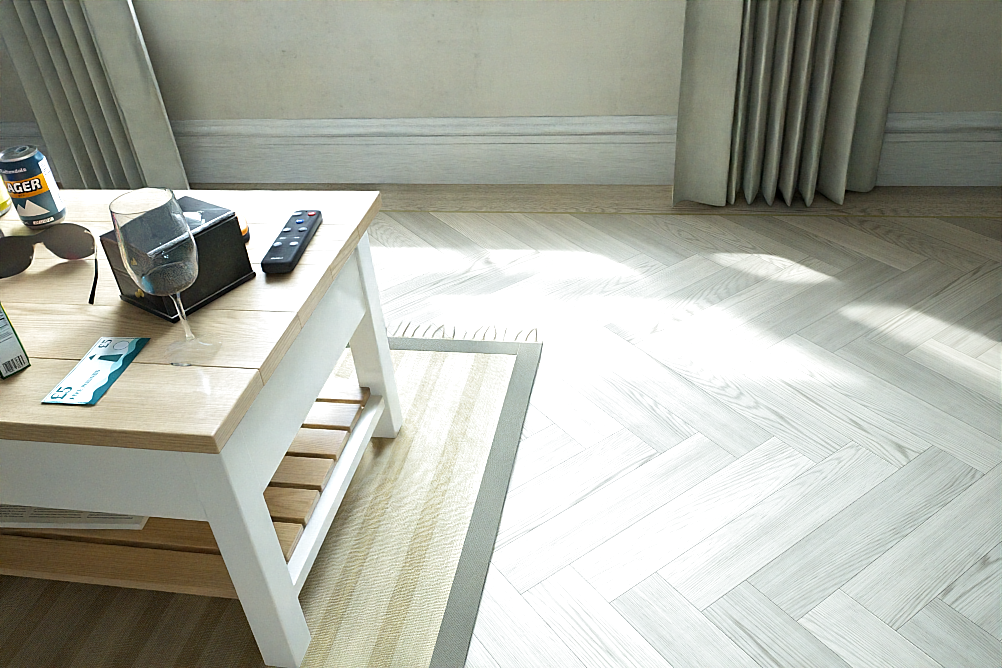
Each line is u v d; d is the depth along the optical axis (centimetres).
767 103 207.5
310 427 139.2
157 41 234.8
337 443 134.3
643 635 115.2
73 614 124.9
